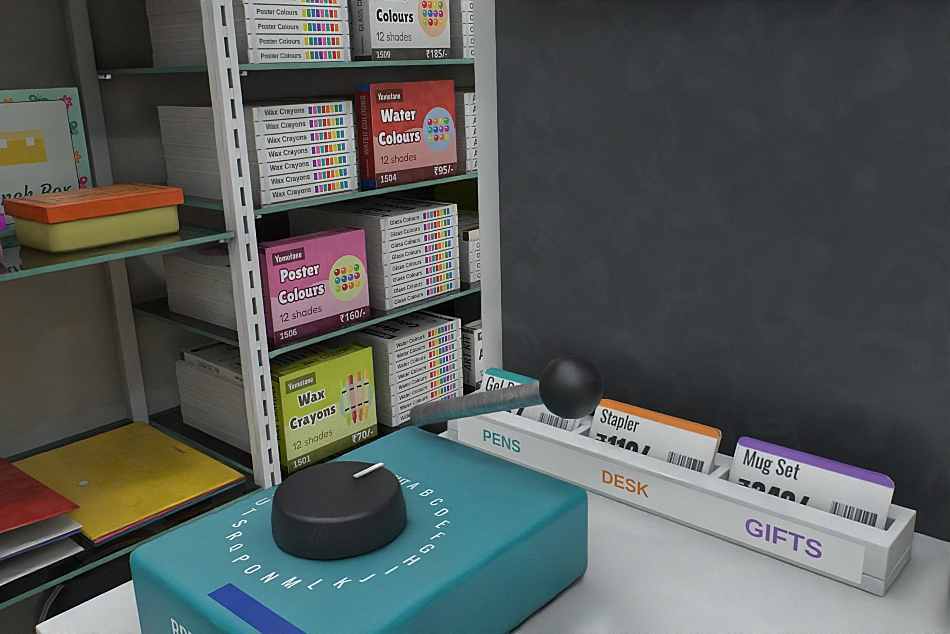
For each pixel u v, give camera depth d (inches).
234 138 46.00
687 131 16.95
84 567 43.85
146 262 61.87
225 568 11.99
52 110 48.61
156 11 52.08
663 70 16.99
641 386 19.11
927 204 14.34
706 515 15.72
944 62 13.69
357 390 57.30
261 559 12.18
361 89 54.60
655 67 17.09
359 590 11.39
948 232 14.23
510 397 14.02
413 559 12.07
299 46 49.42
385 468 13.45
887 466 15.82
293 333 52.58
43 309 56.97
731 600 13.89
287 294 51.75
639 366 19.02
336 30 51.23
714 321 17.52
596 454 17.16
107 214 43.62
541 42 18.78
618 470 16.86
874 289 15.24
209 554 12.35
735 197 16.59
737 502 15.23
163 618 12.15
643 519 16.41
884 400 15.57
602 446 17.40
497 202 21.74
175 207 46.74
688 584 14.35
